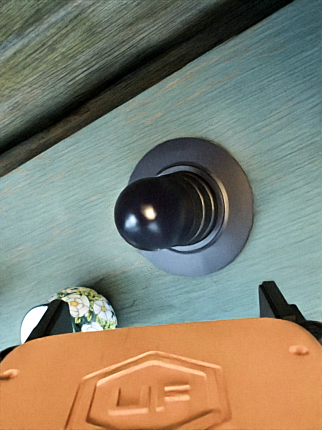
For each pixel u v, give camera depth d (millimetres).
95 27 497
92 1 453
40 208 586
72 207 563
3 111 607
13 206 606
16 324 622
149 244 400
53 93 606
